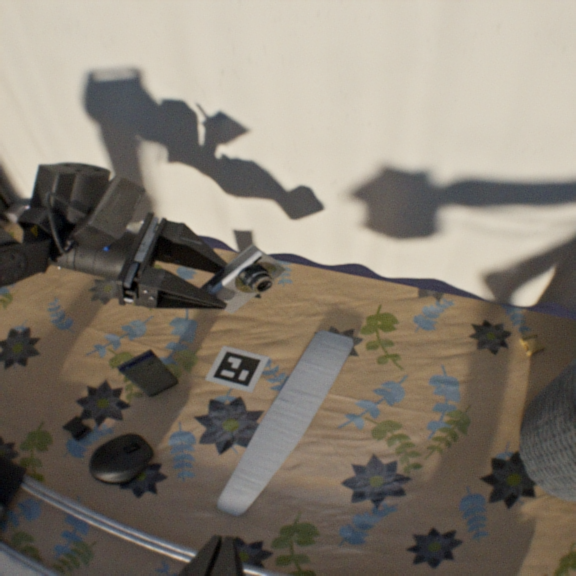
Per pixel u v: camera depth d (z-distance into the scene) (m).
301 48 0.387
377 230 0.618
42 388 0.566
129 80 0.487
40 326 0.644
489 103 0.388
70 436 0.515
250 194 0.611
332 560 0.396
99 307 0.669
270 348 0.612
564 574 0.329
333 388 0.566
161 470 0.486
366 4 0.327
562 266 0.545
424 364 0.583
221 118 0.492
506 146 0.424
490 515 0.419
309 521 0.437
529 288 0.599
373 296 0.668
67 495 0.451
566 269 0.554
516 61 0.330
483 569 0.363
